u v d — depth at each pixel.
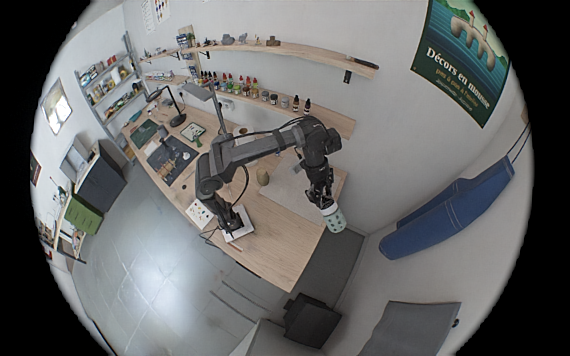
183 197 0.757
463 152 0.346
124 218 1.295
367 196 0.931
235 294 1.038
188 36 0.550
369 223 1.148
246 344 0.482
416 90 0.368
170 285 0.983
